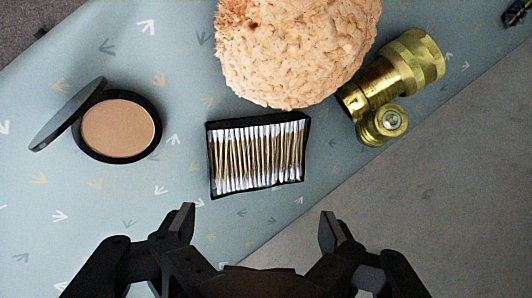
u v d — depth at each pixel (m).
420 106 0.430
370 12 0.224
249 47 0.225
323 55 0.213
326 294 0.114
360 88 0.328
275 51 0.217
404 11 0.346
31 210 0.298
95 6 0.241
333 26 0.205
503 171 0.378
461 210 0.374
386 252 0.156
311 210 0.485
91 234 0.334
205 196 0.366
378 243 0.399
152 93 0.287
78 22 0.242
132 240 0.358
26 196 0.289
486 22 0.400
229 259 0.434
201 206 0.371
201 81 0.299
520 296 0.298
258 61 0.229
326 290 0.117
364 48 0.240
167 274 0.129
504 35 0.424
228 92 0.315
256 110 0.337
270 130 0.334
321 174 0.421
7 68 0.243
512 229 0.336
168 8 0.259
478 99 0.461
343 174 0.438
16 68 0.242
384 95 0.328
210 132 0.308
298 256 0.445
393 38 0.358
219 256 0.424
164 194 0.344
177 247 0.142
